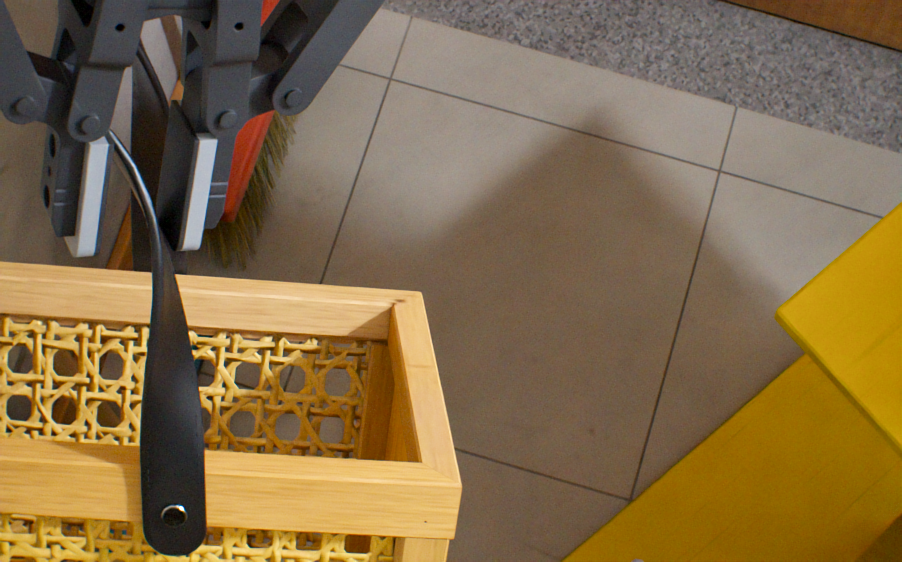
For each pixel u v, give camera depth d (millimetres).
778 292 1761
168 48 1705
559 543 1681
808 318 988
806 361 1725
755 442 1699
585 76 1837
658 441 1713
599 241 1779
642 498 1682
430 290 1763
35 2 1336
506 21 1858
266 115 1689
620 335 1747
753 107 1826
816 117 1823
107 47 472
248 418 1720
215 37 485
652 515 1677
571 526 1686
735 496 1682
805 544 1667
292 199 1794
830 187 1798
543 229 1783
